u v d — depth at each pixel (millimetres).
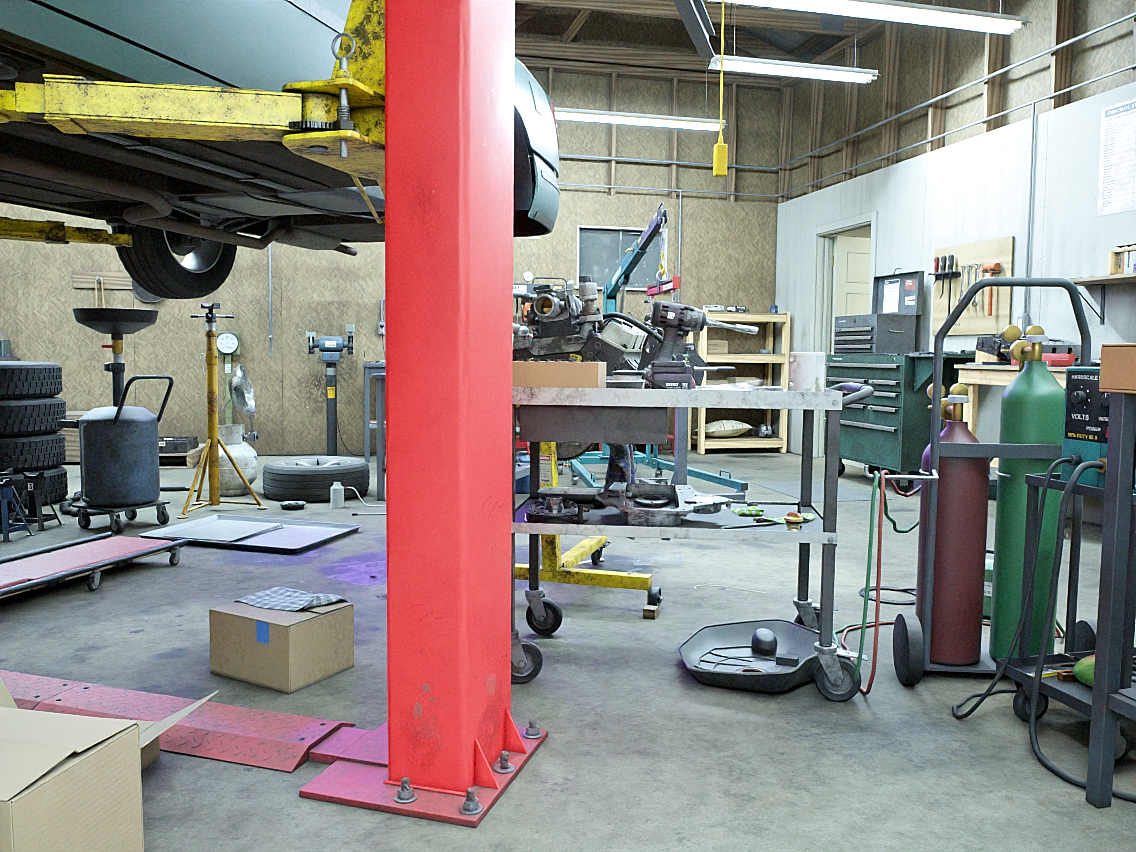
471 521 1870
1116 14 5065
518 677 2571
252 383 7963
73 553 3700
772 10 7449
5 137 2666
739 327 2600
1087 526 5065
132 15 1824
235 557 4101
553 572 3403
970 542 2599
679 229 8739
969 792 1950
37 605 3288
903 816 1846
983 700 2281
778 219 8963
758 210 8934
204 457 5190
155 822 1788
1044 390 2557
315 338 8058
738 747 2171
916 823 1819
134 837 1607
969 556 2602
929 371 5922
